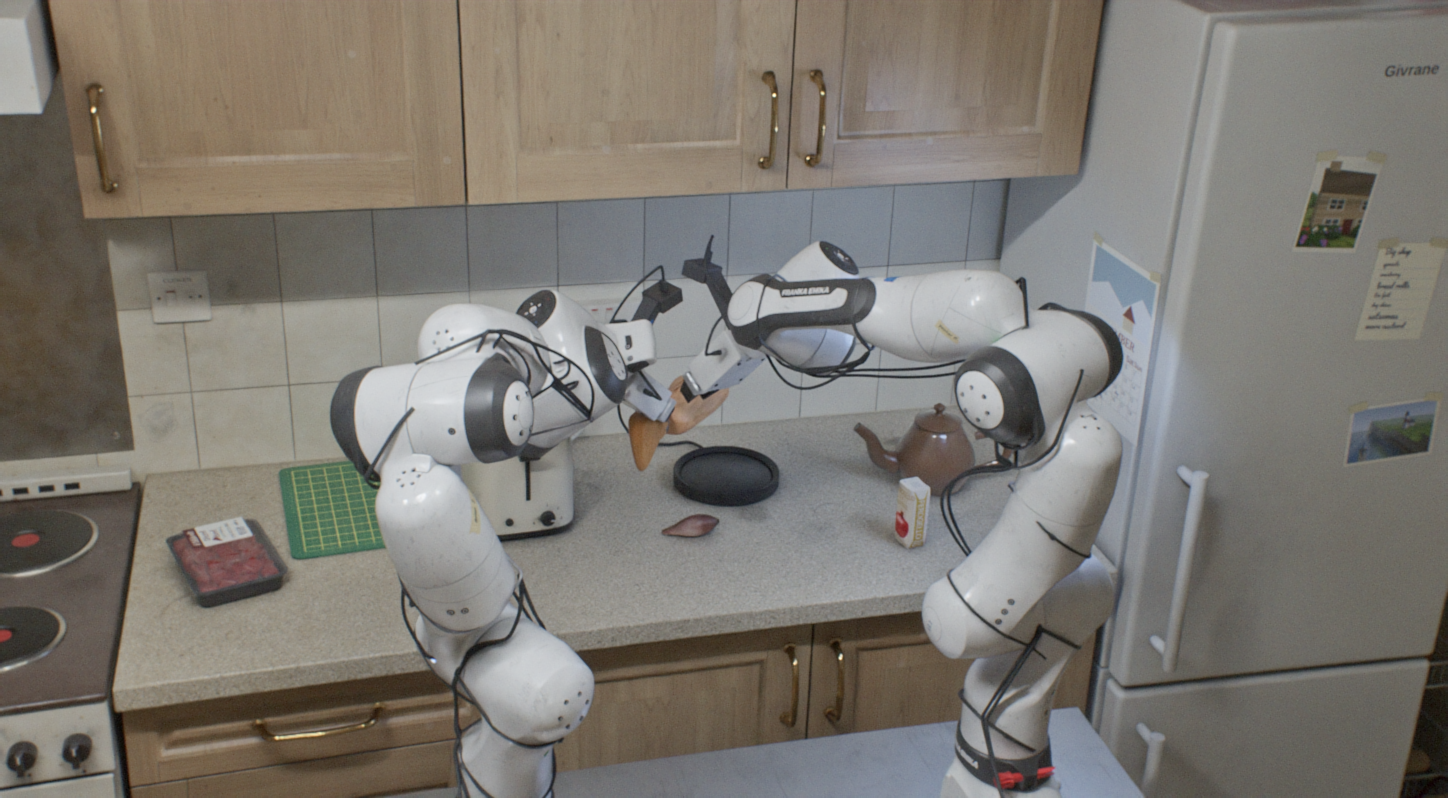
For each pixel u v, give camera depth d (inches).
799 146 94.61
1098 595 78.82
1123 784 88.01
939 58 94.61
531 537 100.23
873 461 107.19
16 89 78.51
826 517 103.74
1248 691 104.45
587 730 95.80
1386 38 87.18
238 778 91.03
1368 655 105.60
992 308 72.96
